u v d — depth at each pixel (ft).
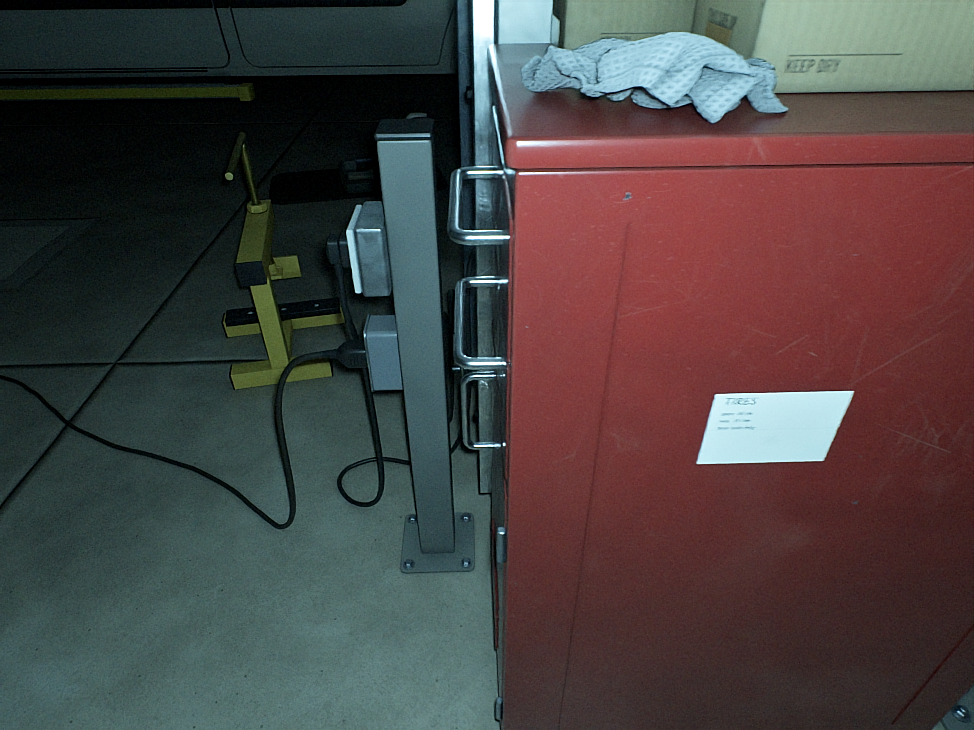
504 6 1.993
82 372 5.054
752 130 1.114
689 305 1.294
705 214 1.175
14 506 3.887
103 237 7.252
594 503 1.652
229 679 2.986
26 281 6.320
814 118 1.180
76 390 4.858
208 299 6.032
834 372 1.411
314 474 4.100
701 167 1.130
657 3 1.642
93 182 8.819
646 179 1.131
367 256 2.376
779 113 1.212
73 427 4.457
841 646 2.125
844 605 1.976
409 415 2.926
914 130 1.108
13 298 6.070
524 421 1.472
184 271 6.525
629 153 1.099
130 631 3.193
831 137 1.097
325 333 5.518
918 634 2.093
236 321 5.377
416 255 2.437
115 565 3.523
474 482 4.033
